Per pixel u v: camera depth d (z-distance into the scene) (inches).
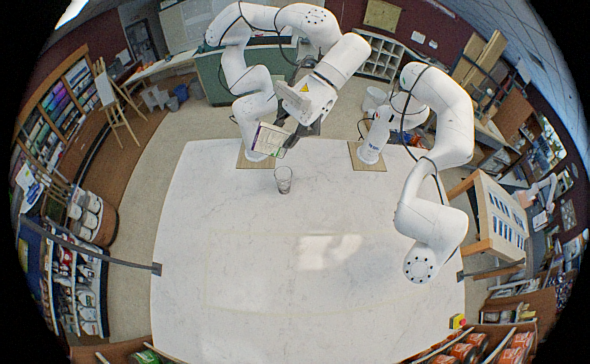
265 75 20.34
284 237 24.70
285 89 11.61
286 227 25.49
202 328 16.13
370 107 84.54
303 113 13.36
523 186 78.46
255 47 57.43
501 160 59.12
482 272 14.91
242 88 20.17
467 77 44.09
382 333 17.02
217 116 82.70
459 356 11.63
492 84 37.49
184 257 21.51
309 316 18.92
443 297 18.89
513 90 29.08
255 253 23.19
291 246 24.07
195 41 92.35
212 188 27.99
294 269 22.39
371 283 21.44
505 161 59.95
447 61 93.71
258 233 24.73
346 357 15.21
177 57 63.13
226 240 23.76
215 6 68.56
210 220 25.10
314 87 12.53
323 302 20.05
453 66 40.33
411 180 10.06
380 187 29.89
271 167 30.34
